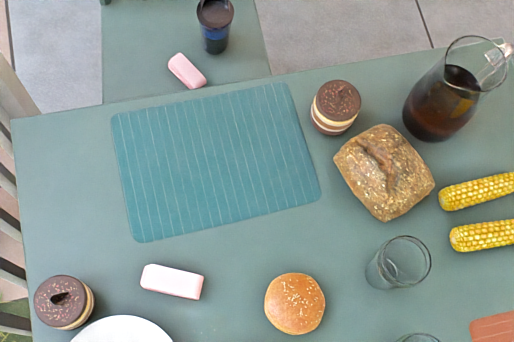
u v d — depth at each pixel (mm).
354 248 1086
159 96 1157
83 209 1078
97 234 1065
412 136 1164
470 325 1054
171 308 1033
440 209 1120
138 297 1035
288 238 1085
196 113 1148
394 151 1057
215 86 1172
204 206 1091
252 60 1530
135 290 1039
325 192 1117
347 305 1053
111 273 1045
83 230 1066
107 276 1043
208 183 1105
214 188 1103
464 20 2140
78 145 1116
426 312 1058
